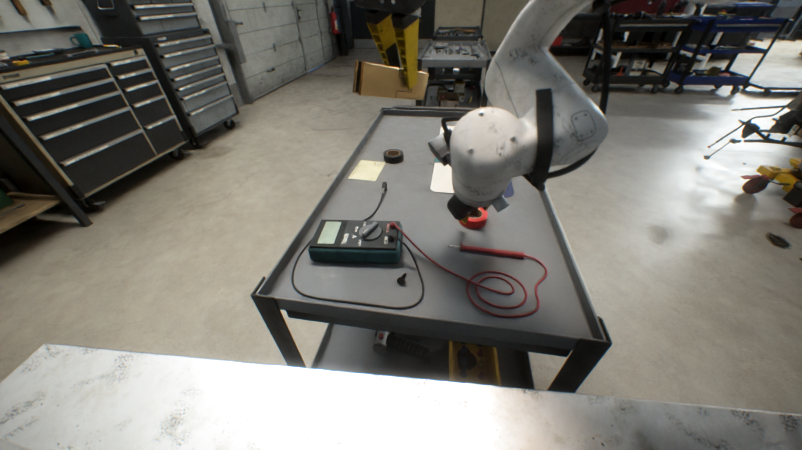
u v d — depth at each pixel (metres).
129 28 2.314
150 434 0.313
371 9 0.378
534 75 0.290
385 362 0.706
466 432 0.309
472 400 0.333
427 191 0.716
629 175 2.391
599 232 1.845
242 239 1.860
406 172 0.793
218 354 1.266
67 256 1.769
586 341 0.379
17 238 1.913
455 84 2.394
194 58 2.742
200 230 1.940
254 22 4.127
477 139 0.286
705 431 0.305
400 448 0.299
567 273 0.502
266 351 1.272
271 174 2.526
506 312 0.444
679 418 0.315
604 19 0.280
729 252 1.685
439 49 2.395
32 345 1.317
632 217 1.957
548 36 0.297
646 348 1.249
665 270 1.588
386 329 0.521
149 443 0.307
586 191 2.217
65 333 1.361
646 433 0.305
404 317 0.419
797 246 1.712
